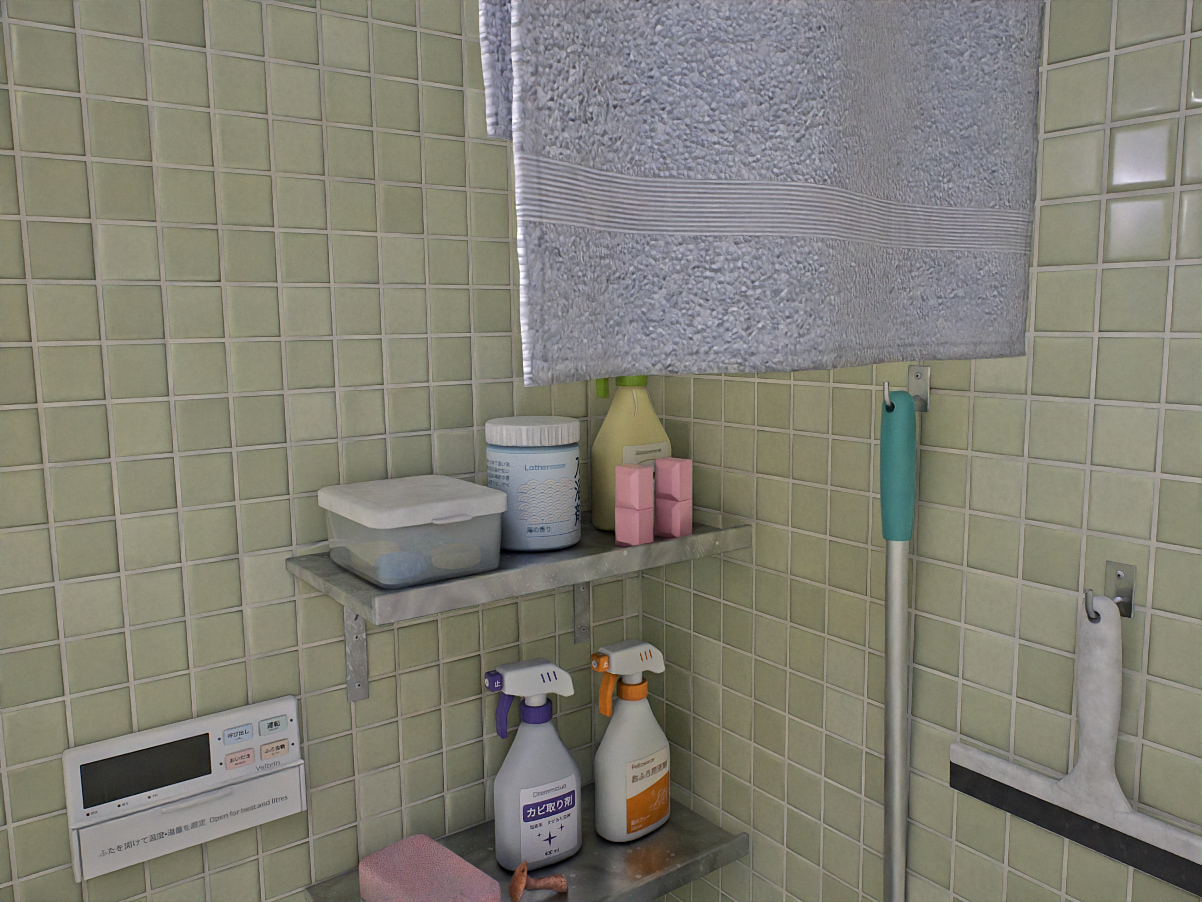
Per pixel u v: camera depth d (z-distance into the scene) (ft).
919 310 1.558
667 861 3.259
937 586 2.739
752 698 3.412
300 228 2.914
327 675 3.107
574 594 3.664
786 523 3.194
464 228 3.238
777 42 1.225
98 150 2.565
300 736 3.073
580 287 1.127
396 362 3.140
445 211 3.190
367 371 3.083
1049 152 2.365
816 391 3.036
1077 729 2.442
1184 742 2.233
